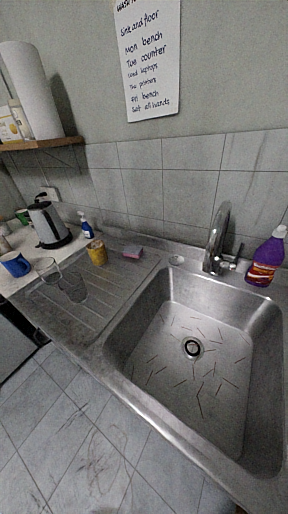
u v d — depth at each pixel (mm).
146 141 559
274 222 492
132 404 348
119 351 550
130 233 835
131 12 408
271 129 394
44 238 858
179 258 713
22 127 645
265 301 535
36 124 579
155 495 740
